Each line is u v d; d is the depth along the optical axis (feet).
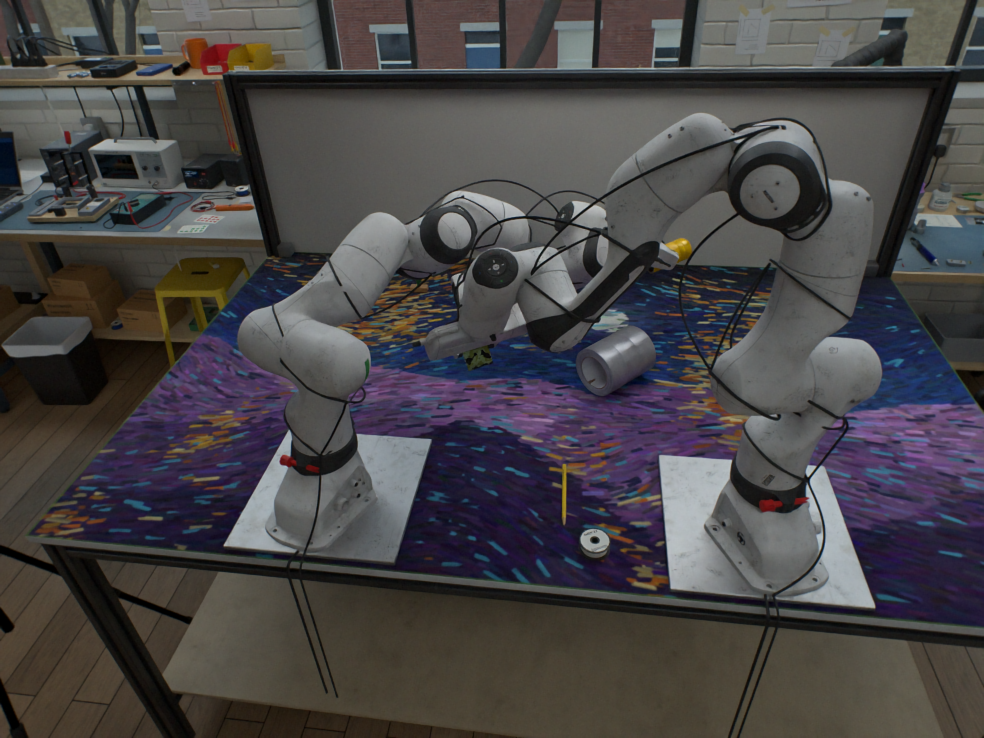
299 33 8.642
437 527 4.191
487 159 6.472
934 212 8.208
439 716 5.358
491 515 4.253
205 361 5.740
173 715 5.713
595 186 6.477
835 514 4.115
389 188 6.784
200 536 4.202
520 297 3.644
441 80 6.012
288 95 6.385
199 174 8.706
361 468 4.227
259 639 5.960
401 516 4.228
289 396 5.308
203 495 4.483
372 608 6.171
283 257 7.270
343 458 4.095
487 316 3.640
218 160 8.903
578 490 4.396
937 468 4.437
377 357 5.695
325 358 3.538
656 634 5.860
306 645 5.897
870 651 5.664
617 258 3.261
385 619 6.075
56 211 7.981
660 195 3.075
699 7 8.381
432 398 5.223
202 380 5.522
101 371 10.248
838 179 6.124
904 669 5.528
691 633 5.856
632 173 3.124
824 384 3.288
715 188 3.082
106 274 10.511
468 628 5.972
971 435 4.675
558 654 5.744
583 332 3.574
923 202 8.454
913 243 7.525
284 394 5.331
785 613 3.661
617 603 3.892
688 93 5.884
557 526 4.162
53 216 8.037
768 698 5.378
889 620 3.577
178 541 4.176
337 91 6.299
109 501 4.470
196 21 8.718
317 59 9.150
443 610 6.127
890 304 6.070
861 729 5.162
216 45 8.628
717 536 3.975
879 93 5.675
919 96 5.647
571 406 5.084
